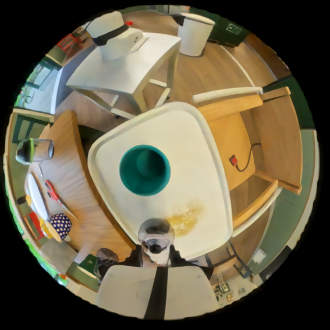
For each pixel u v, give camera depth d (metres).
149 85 0.863
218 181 0.206
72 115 0.188
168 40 0.200
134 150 0.128
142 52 0.212
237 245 1.142
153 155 0.197
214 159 0.196
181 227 0.220
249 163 0.400
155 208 0.213
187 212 0.214
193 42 0.517
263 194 0.236
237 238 1.108
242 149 0.392
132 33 0.127
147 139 0.196
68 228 0.188
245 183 0.983
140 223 0.218
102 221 0.216
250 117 0.886
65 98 0.840
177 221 0.217
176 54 0.301
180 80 0.854
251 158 0.397
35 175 0.206
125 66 0.221
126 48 0.181
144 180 0.178
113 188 0.208
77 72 0.211
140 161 0.199
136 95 0.264
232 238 1.100
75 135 0.196
